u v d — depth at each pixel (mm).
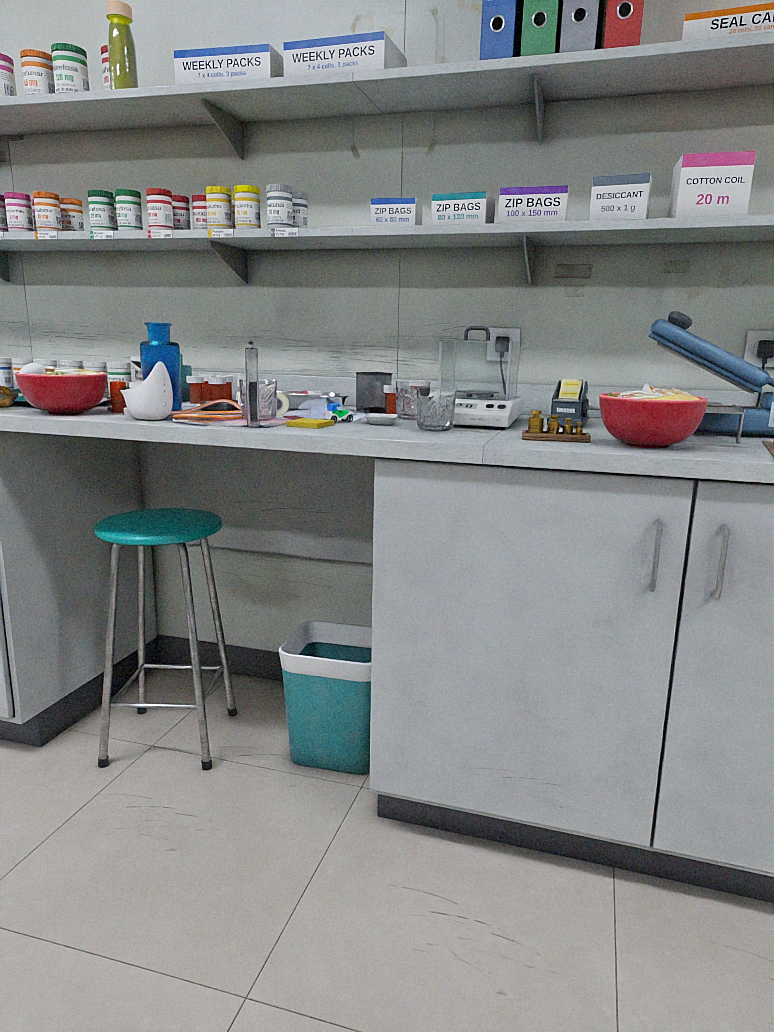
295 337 2017
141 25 1939
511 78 1555
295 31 1831
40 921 1350
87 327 2199
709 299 1704
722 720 1303
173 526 1762
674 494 1237
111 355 2198
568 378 1835
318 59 1641
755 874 1430
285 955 1283
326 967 1261
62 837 1571
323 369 2015
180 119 1905
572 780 1414
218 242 1850
